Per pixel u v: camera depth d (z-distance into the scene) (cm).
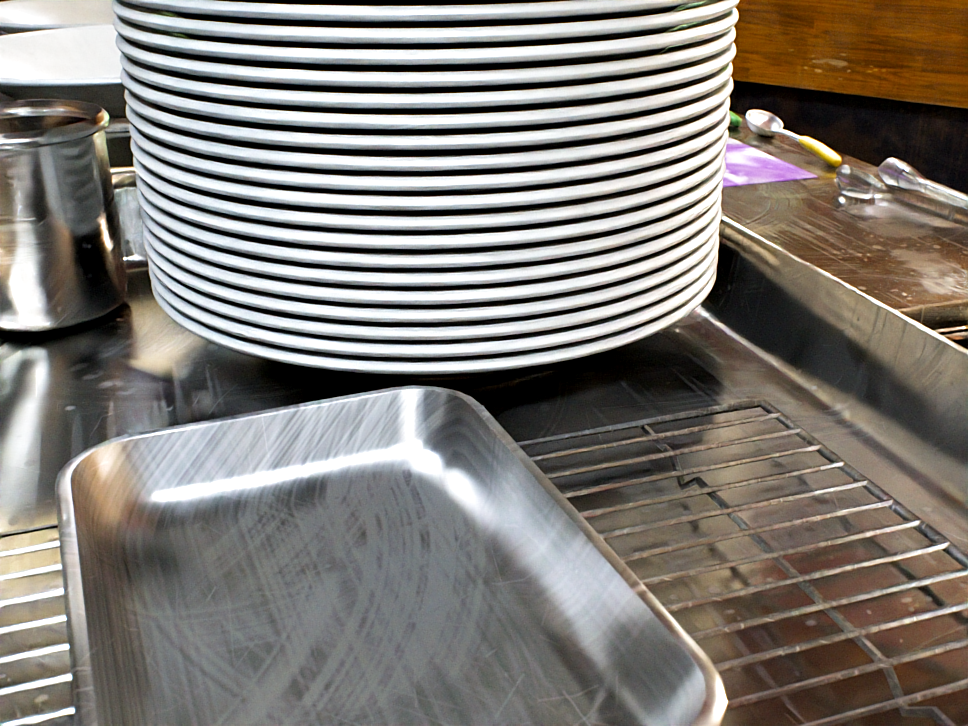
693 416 45.1
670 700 27.2
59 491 33.8
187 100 42.1
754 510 41.2
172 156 44.0
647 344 55.4
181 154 43.7
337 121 39.4
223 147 41.8
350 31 38.1
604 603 30.2
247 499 38.2
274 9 38.4
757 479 40.0
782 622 35.1
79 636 27.4
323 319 43.8
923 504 41.5
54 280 55.4
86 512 34.9
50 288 55.5
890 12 224.6
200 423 37.9
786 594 36.5
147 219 48.6
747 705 31.7
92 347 55.7
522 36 38.5
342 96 39.1
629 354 54.3
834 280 49.8
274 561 35.3
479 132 41.9
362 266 41.7
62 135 53.0
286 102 39.7
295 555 35.5
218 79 43.9
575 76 39.8
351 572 34.7
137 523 36.7
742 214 115.6
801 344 52.0
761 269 55.0
